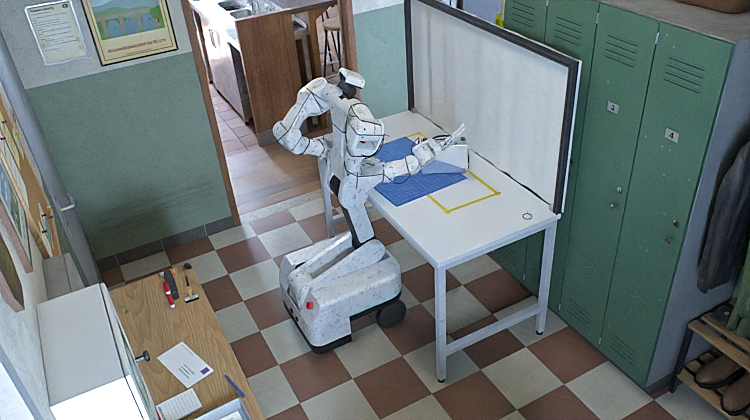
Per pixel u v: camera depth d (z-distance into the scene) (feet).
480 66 10.781
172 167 13.479
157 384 7.486
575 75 8.704
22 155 7.071
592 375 10.706
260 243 14.352
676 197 8.196
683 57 7.436
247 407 7.129
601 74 8.664
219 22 18.218
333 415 10.360
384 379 10.912
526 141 10.317
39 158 9.291
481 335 10.646
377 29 14.274
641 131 8.361
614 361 10.447
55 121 11.911
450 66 11.610
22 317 4.187
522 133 10.317
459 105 11.774
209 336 8.087
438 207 10.377
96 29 11.480
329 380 10.967
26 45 11.085
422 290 12.721
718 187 8.139
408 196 10.685
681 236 8.331
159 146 13.120
